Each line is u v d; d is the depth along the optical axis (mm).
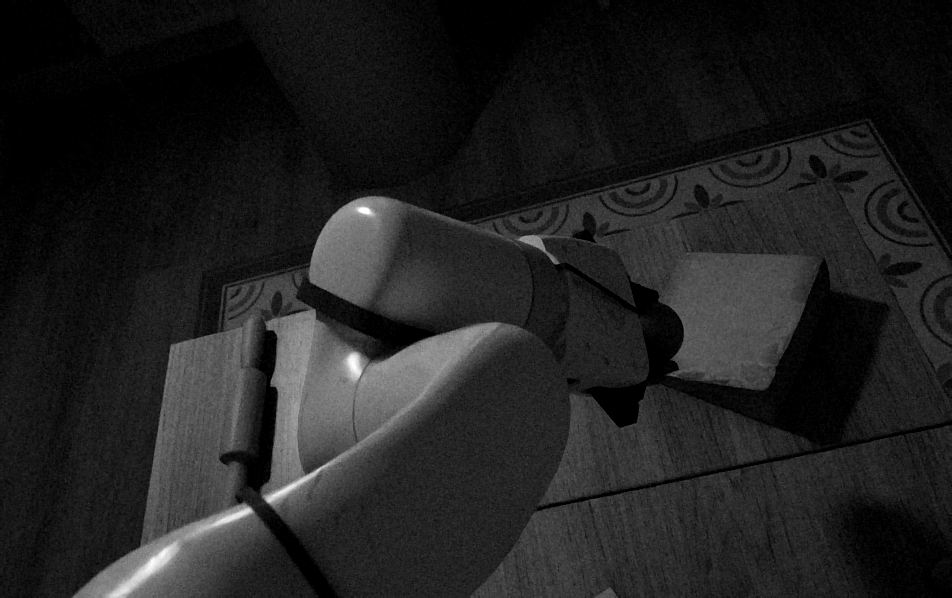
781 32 2088
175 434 875
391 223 366
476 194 2020
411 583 264
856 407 707
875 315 753
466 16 2474
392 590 261
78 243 2298
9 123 2628
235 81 2580
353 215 379
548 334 451
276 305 1966
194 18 2480
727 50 2099
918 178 1720
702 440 724
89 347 2043
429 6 1867
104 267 2209
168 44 2670
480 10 2474
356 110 1891
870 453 681
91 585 255
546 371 336
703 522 682
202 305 2029
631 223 1841
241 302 2001
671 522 689
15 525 1777
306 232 2092
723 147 1906
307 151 2284
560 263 468
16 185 2545
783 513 670
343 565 255
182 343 951
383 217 368
